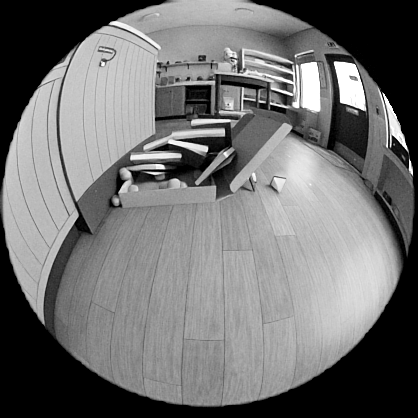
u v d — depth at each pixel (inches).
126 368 3.58
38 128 4.14
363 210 22.19
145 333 8.14
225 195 23.52
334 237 16.90
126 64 14.73
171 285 12.75
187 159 27.85
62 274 9.99
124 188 21.93
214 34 68.23
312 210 22.19
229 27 58.12
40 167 6.47
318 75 50.46
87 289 10.07
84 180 14.78
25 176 4.02
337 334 4.65
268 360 5.66
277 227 19.22
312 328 7.31
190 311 10.70
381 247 11.76
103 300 9.77
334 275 11.87
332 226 18.82
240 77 51.15
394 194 17.39
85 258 13.28
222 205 22.79
